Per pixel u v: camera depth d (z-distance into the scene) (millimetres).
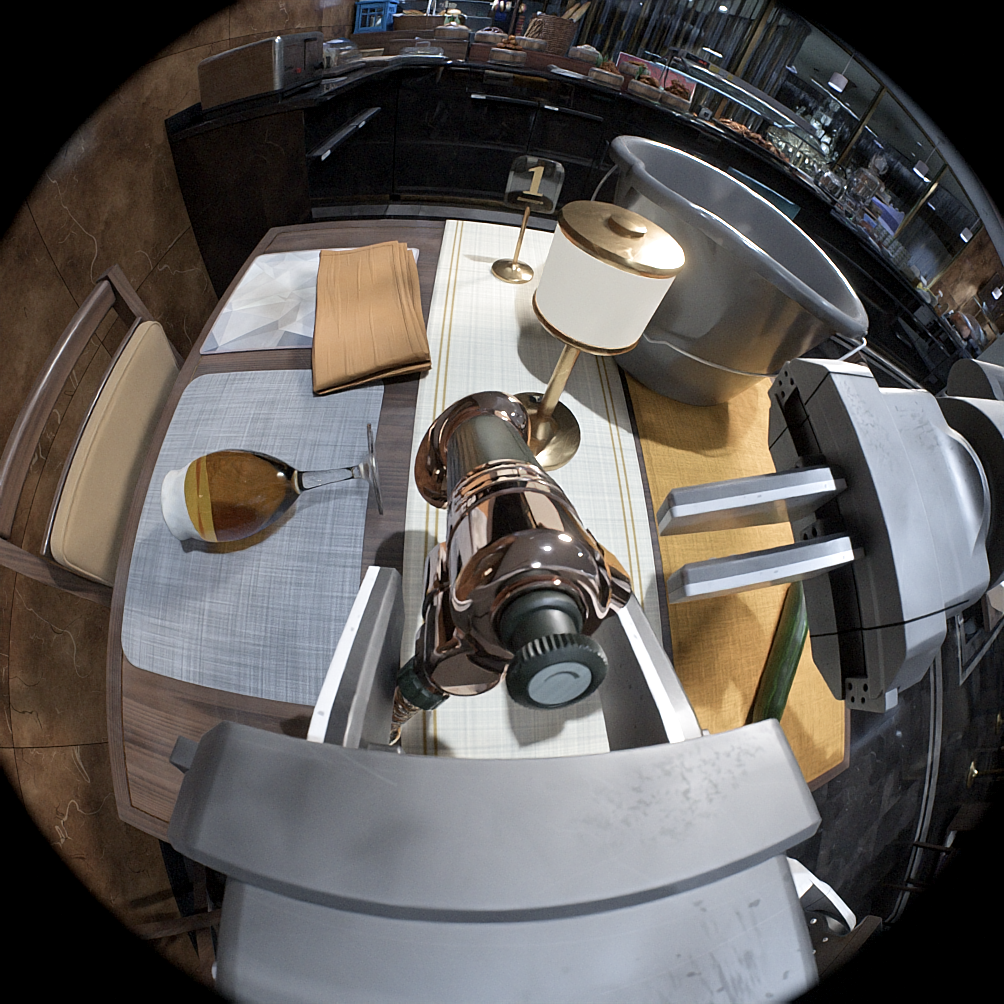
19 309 223
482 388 424
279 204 750
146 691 234
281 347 401
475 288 493
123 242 462
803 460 104
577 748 298
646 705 72
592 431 428
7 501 161
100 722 466
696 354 357
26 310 243
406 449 380
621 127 1377
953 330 2180
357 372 373
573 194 1828
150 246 569
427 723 287
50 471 408
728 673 346
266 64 352
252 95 421
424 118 1332
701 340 338
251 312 416
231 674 265
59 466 436
